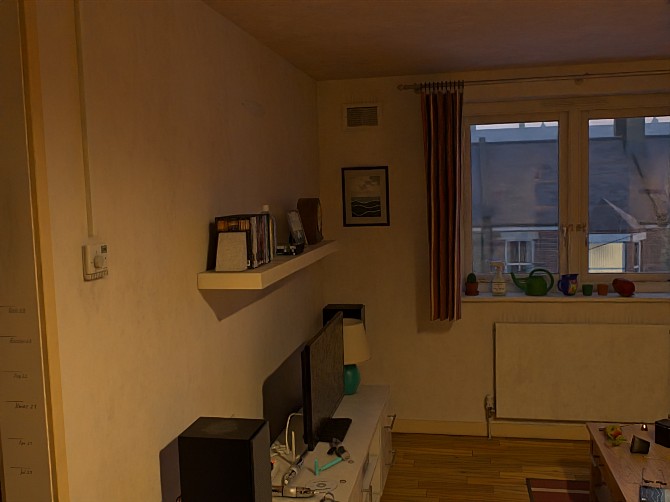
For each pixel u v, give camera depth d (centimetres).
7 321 145.6
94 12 167.2
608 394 396.0
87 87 160.9
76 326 157.9
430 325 420.8
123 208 180.4
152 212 197.2
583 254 416.3
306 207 333.8
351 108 421.7
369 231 423.0
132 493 183.1
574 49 343.6
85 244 162.1
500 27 290.4
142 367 189.8
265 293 307.7
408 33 296.7
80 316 159.6
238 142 273.4
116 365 175.7
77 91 159.5
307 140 394.3
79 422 158.5
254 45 296.0
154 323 197.6
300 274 373.4
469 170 425.3
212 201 244.4
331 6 248.8
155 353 197.9
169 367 207.1
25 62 139.3
